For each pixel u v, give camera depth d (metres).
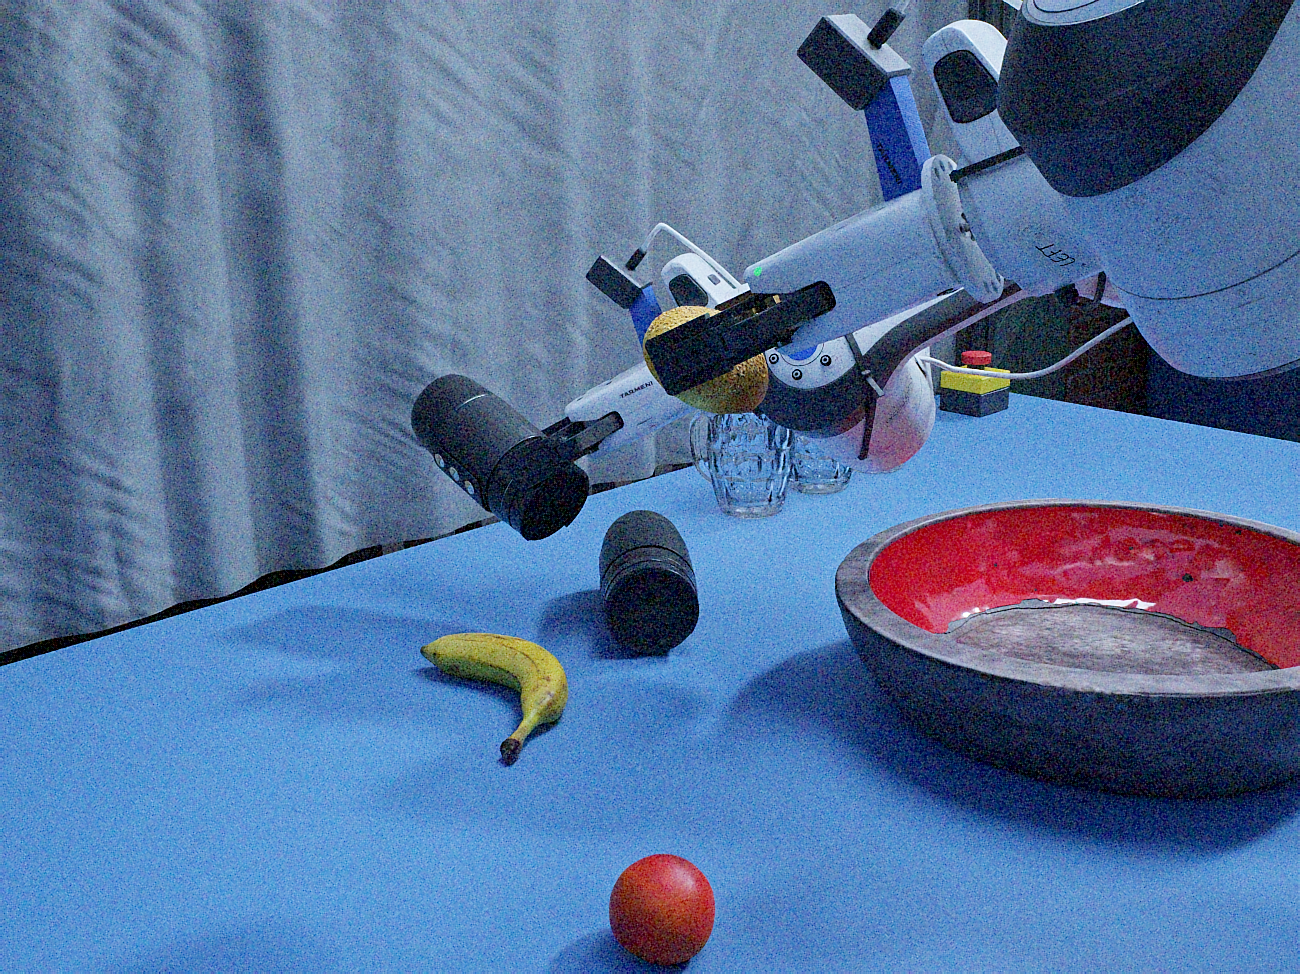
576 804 0.819
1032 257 0.567
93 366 1.062
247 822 0.810
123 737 0.924
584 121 1.361
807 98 1.570
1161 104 0.406
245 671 1.026
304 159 1.154
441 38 1.215
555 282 1.375
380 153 1.205
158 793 0.848
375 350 1.254
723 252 1.558
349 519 1.278
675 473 1.517
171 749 0.905
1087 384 3.493
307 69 1.142
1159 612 1.017
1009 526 1.060
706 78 1.460
